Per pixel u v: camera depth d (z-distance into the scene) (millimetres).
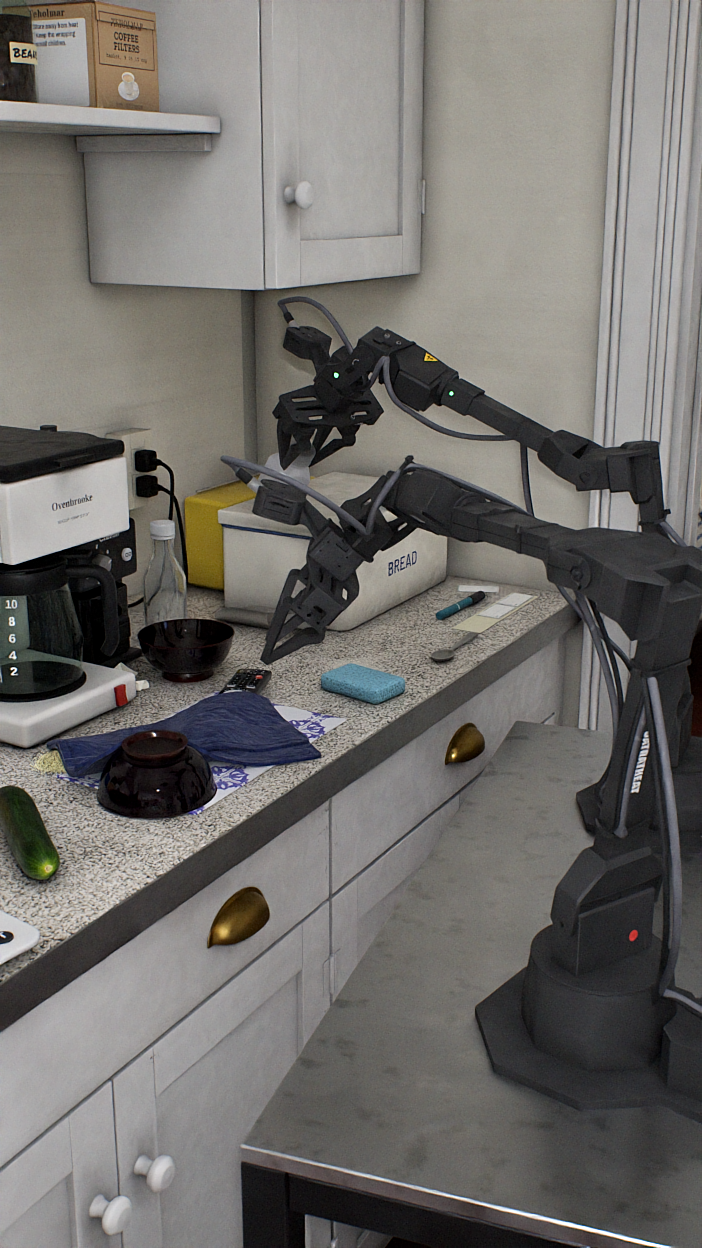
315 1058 1185
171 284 1909
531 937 1378
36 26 1668
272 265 1822
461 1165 1056
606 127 1970
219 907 1420
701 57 1880
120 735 1588
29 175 1846
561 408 2115
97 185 1928
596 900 1167
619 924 1174
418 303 2190
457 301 2156
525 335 2114
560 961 1174
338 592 1319
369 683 1723
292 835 1530
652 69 1903
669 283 1965
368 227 2025
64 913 1219
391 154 2051
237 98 1781
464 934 1383
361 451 2314
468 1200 1021
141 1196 1375
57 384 1954
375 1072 1167
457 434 1609
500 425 1573
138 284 1937
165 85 1830
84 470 1567
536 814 1648
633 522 2088
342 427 1734
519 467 2176
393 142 2051
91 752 1525
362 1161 1060
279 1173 1073
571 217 2030
